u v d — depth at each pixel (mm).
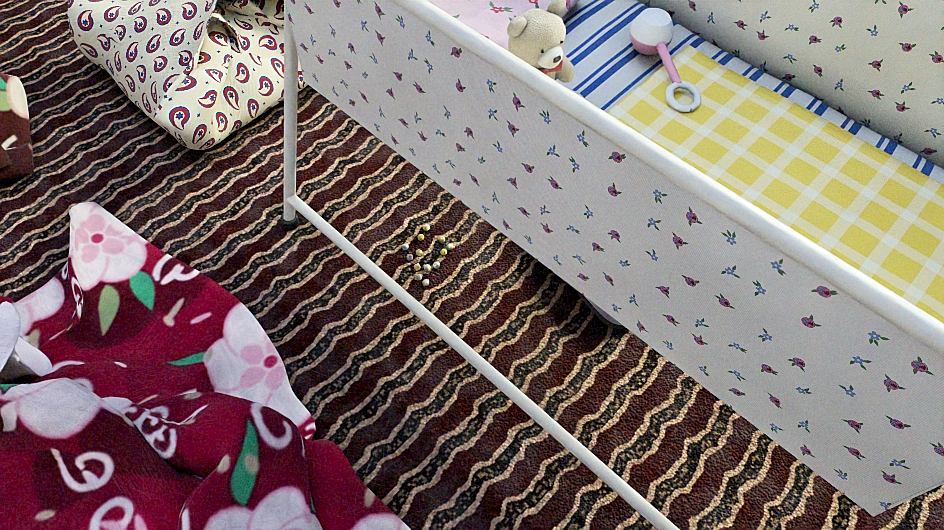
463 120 742
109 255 1243
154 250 1253
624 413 1094
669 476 1039
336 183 1354
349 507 1003
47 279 1230
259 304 1203
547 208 730
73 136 1422
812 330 561
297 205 1226
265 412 920
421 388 1117
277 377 1117
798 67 931
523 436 1073
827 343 558
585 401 1105
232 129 1388
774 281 558
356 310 1197
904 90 848
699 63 949
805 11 875
